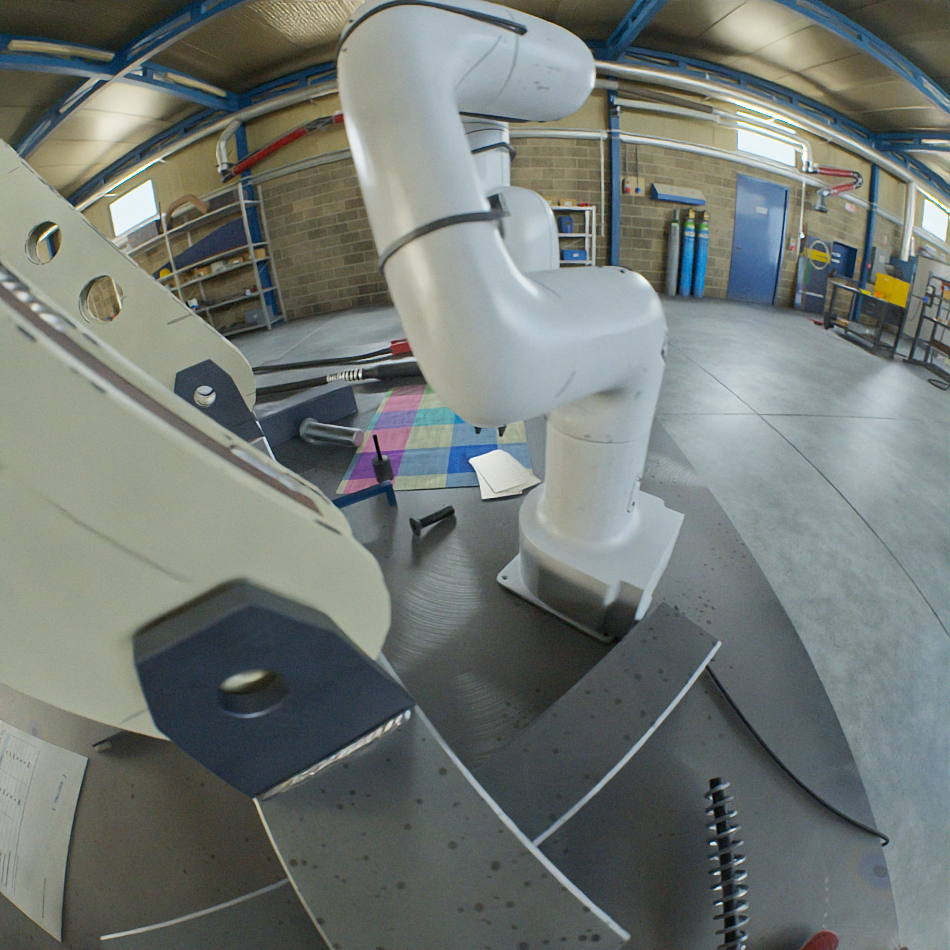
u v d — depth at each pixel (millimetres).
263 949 86
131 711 106
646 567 283
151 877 124
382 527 454
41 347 53
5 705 189
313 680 142
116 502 84
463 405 181
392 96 111
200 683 105
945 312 3803
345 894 114
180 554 104
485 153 235
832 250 5427
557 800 169
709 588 344
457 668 304
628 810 197
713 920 117
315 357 1106
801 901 104
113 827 145
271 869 160
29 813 108
